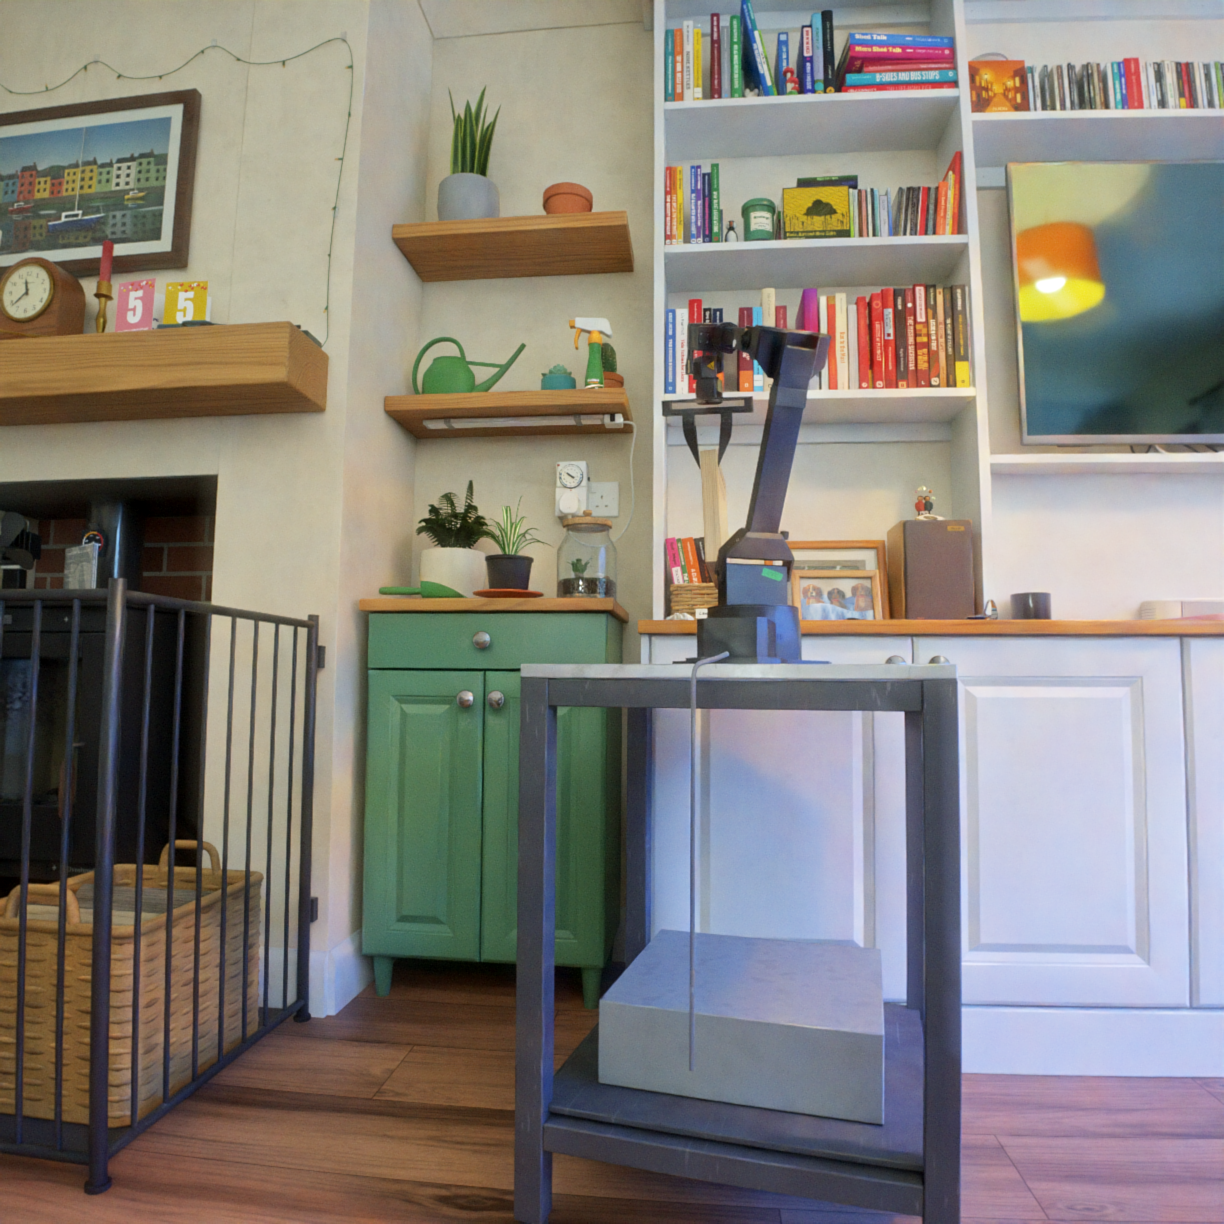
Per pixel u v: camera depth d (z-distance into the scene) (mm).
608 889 1616
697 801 1388
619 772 1834
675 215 1810
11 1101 1088
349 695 1636
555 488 1972
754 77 1877
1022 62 1752
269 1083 1245
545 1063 910
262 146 1689
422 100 2036
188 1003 1209
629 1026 960
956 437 1829
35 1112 1084
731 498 1923
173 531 2047
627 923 1333
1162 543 1714
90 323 1698
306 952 1497
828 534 1891
